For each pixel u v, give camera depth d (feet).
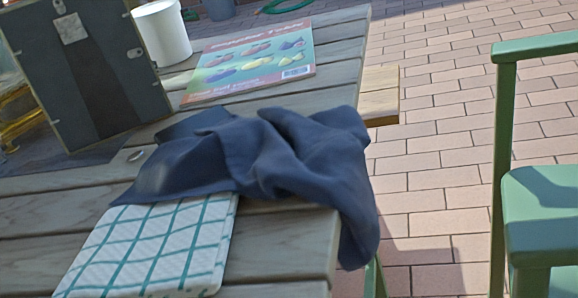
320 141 1.756
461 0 10.166
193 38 13.129
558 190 2.886
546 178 2.997
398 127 6.666
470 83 7.168
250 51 2.982
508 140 3.116
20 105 2.866
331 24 3.064
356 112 1.963
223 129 1.870
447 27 9.161
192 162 1.810
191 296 1.360
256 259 1.428
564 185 2.907
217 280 1.346
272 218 1.569
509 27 8.441
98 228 1.720
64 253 1.712
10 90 2.581
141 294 1.365
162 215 1.685
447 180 5.467
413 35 9.275
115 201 1.894
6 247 1.843
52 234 1.862
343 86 2.263
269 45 2.983
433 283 4.341
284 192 1.637
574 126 5.693
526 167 3.128
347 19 3.058
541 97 6.377
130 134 2.423
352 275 4.654
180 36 3.175
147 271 1.442
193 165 1.814
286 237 1.474
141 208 1.763
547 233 1.640
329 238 1.422
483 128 6.131
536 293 1.686
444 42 8.629
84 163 2.276
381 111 4.005
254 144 1.874
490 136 5.952
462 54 8.040
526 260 1.604
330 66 2.503
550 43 2.750
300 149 1.744
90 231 1.817
